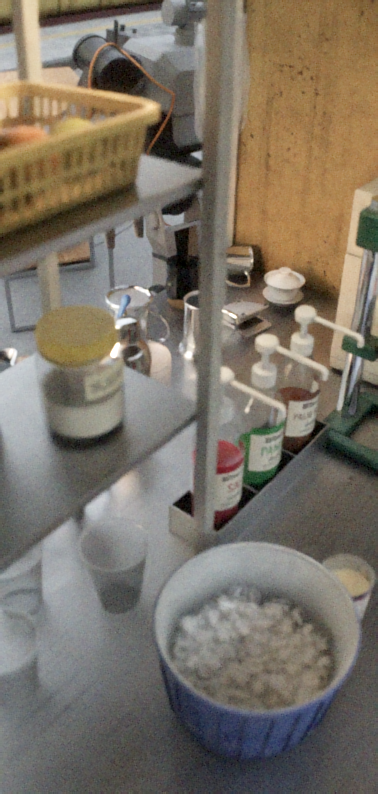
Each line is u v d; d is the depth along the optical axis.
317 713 0.717
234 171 1.692
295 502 1.130
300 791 0.741
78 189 0.586
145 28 1.732
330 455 1.226
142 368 1.184
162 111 1.660
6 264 0.483
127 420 0.778
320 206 1.595
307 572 0.835
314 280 1.707
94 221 0.539
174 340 1.530
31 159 0.481
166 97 1.613
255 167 1.658
